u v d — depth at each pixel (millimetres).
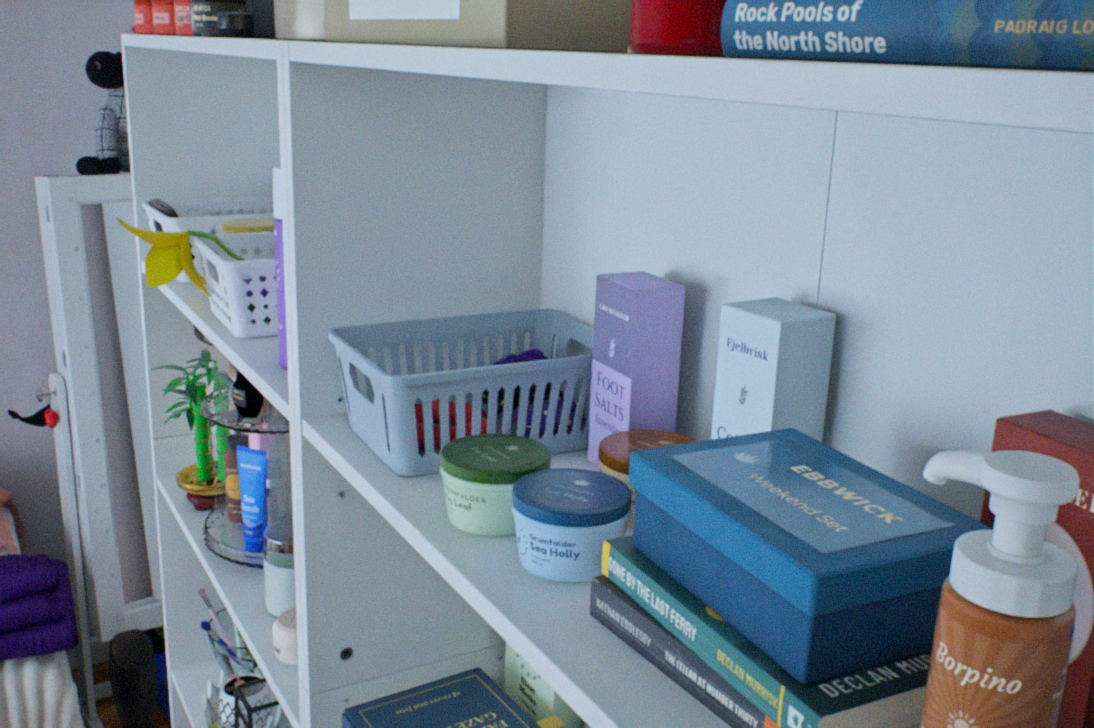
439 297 1032
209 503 1617
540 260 1077
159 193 1647
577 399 1000
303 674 1084
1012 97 315
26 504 2997
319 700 1081
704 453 636
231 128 1675
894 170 676
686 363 887
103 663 3206
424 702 1079
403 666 1121
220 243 1353
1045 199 587
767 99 406
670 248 889
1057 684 410
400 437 850
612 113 941
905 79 348
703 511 570
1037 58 362
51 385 2654
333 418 997
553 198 1045
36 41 2722
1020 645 401
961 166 632
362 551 1061
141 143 1616
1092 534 524
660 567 623
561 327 1029
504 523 763
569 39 652
